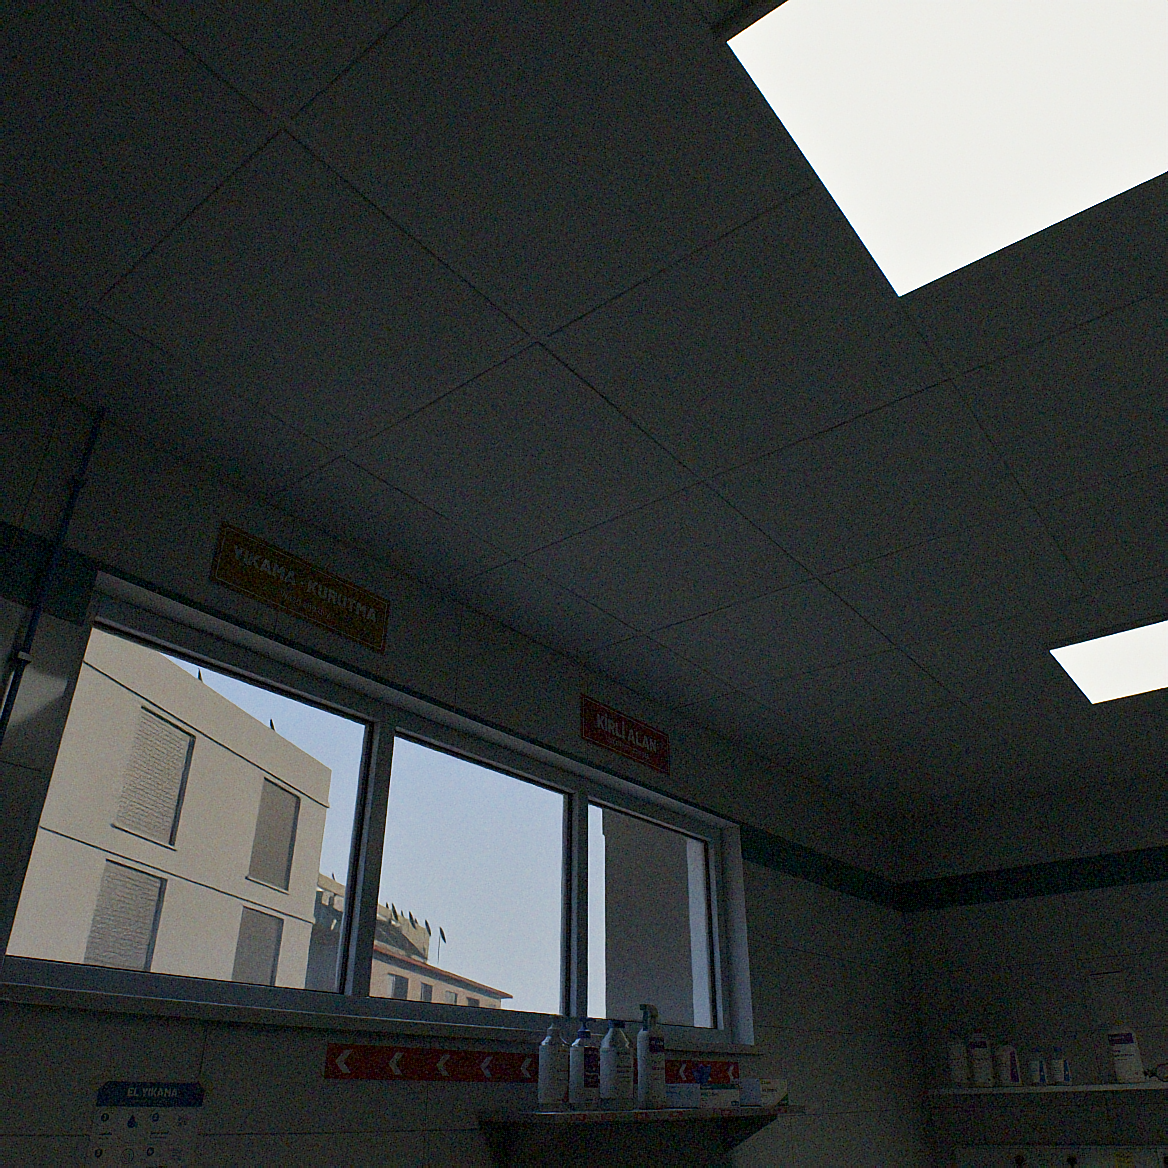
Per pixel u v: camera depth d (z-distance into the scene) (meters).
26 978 1.660
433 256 1.637
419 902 2.489
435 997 2.434
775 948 3.642
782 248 1.618
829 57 1.289
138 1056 1.688
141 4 1.243
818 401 1.977
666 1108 2.645
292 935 2.161
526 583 2.682
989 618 2.872
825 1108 3.583
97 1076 1.622
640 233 1.591
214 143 1.433
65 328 1.789
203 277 1.674
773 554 2.536
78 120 1.392
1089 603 2.783
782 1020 3.526
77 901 1.809
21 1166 1.485
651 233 1.591
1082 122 1.370
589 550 2.520
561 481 2.238
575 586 2.697
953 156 1.427
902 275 1.641
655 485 2.252
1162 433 2.061
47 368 1.883
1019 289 1.694
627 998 3.048
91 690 1.959
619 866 3.226
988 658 3.135
